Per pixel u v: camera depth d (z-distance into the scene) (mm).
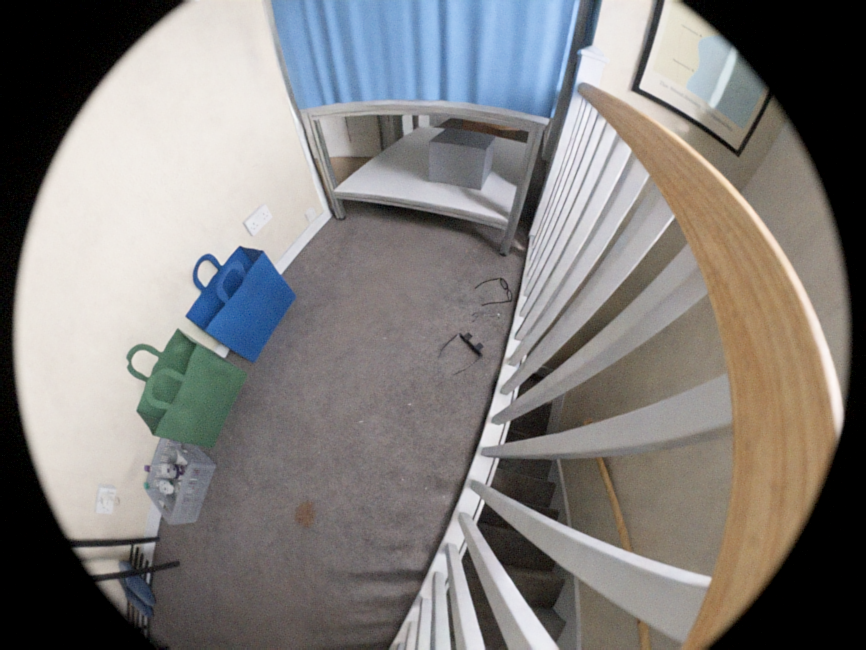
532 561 1157
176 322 699
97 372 364
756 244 58
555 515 1453
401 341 1035
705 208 95
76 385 274
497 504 409
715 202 87
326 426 870
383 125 1620
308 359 998
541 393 440
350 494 754
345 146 1832
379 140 1724
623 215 307
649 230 212
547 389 414
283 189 1018
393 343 1031
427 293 1148
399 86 624
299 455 812
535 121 619
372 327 1067
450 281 1181
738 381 63
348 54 518
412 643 381
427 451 833
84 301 290
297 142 941
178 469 588
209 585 468
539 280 827
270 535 649
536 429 2518
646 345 1280
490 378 958
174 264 623
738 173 440
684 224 122
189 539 562
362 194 1197
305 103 726
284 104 736
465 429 869
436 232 1351
